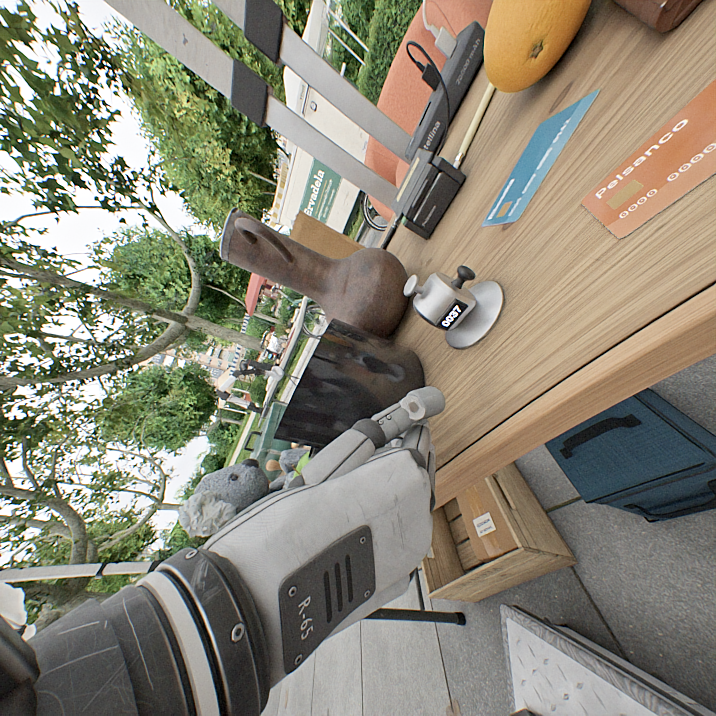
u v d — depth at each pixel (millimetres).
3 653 67
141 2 484
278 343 2826
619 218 174
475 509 892
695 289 135
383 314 362
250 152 18501
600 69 235
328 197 2843
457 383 247
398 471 136
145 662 76
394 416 163
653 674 634
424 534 143
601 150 205
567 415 173
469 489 934
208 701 79
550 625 669
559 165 233
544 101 281
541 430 183
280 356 3273
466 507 925
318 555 107
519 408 186
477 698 898
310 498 117
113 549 31858
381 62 4141
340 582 113
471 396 227
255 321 32415
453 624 1017
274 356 3127
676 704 519
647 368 149
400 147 633
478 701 894
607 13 253
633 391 161
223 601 89
